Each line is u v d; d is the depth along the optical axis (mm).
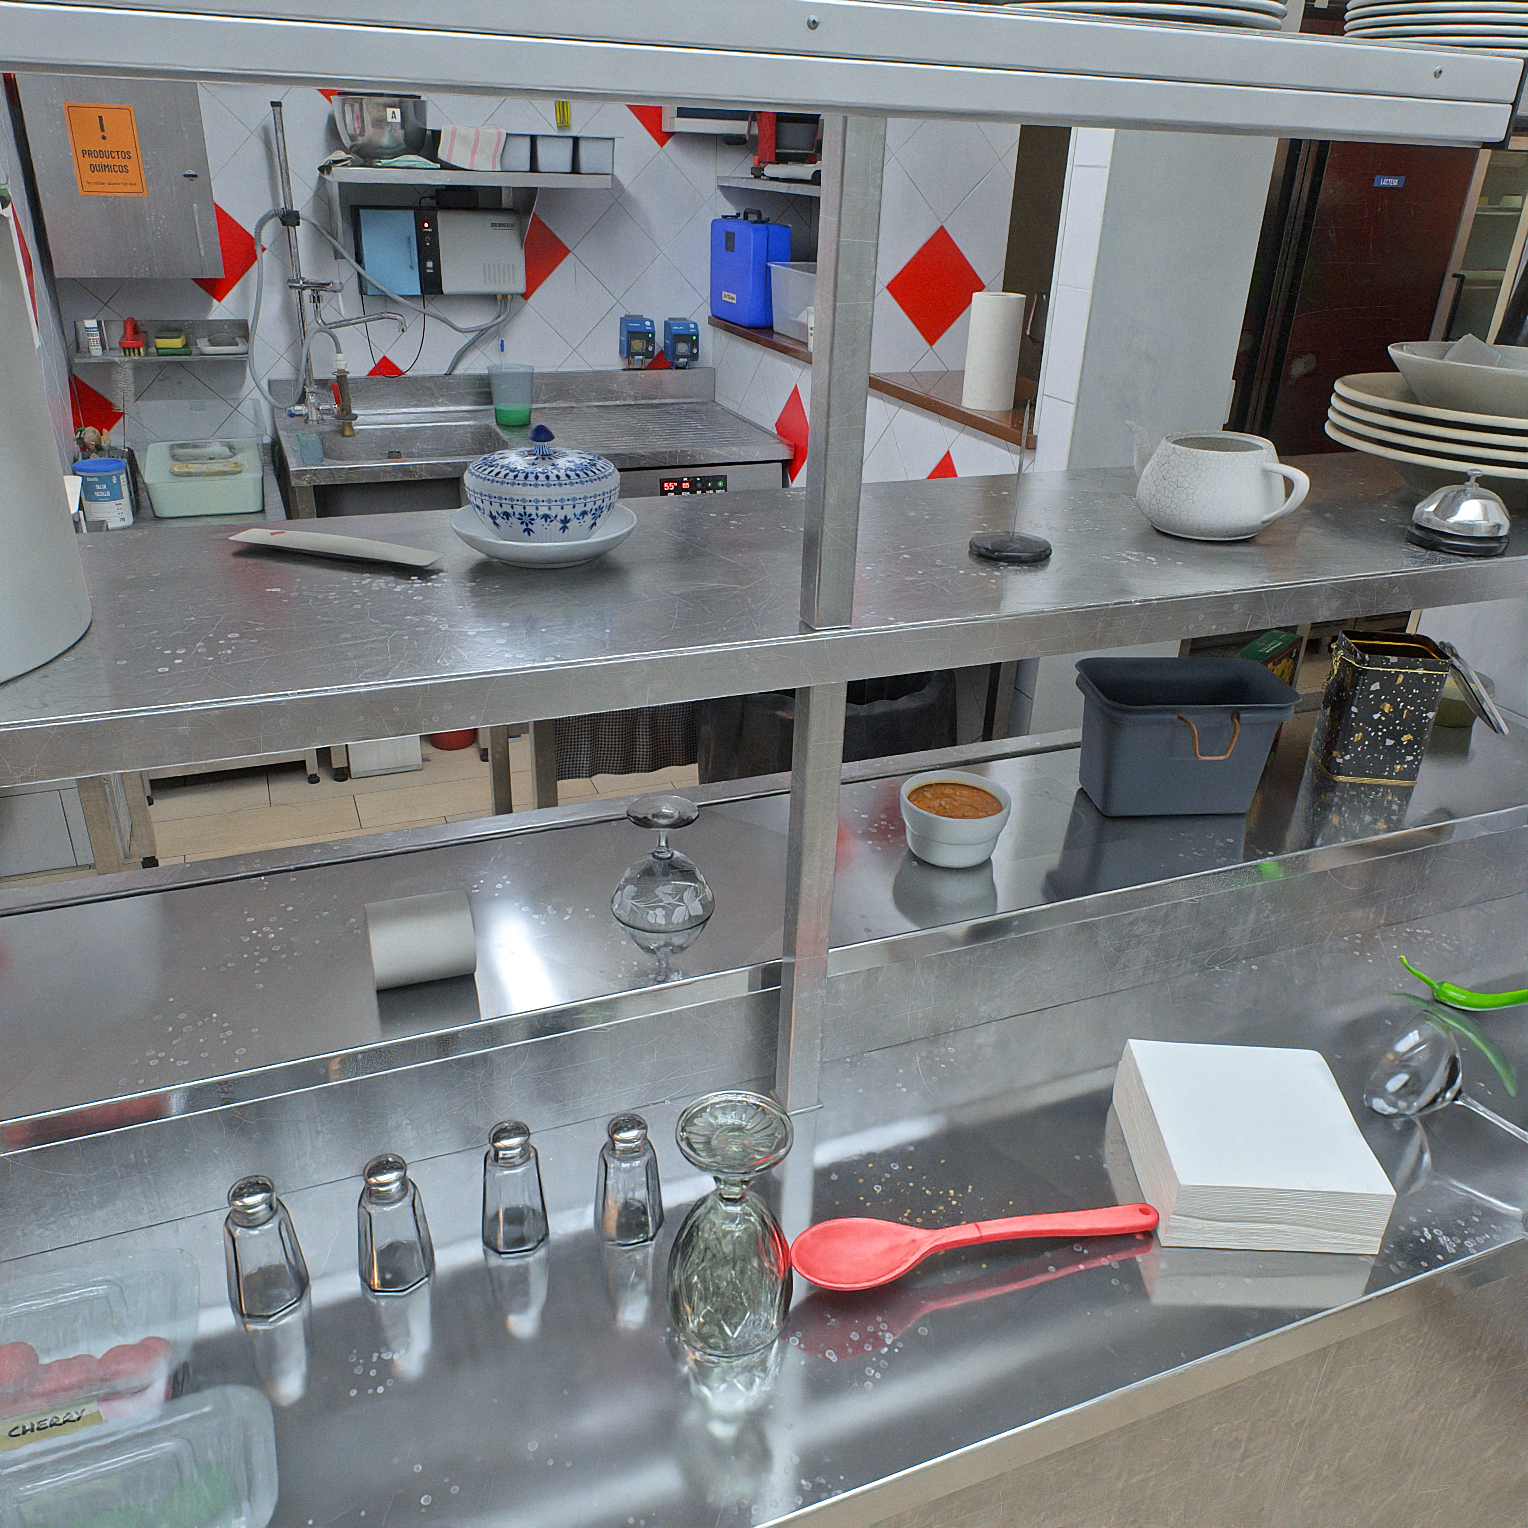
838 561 873
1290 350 3969
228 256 3456
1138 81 779
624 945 1088
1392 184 3848
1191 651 2873
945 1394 848
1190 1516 1031
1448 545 1127
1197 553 1104
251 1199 849
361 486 3243
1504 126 898
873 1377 857
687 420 3848
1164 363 2406
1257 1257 964
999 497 1258
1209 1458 999
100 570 954
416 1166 1017
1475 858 1403
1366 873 1339
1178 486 1114
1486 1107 1128
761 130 3657
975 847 1206
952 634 931
